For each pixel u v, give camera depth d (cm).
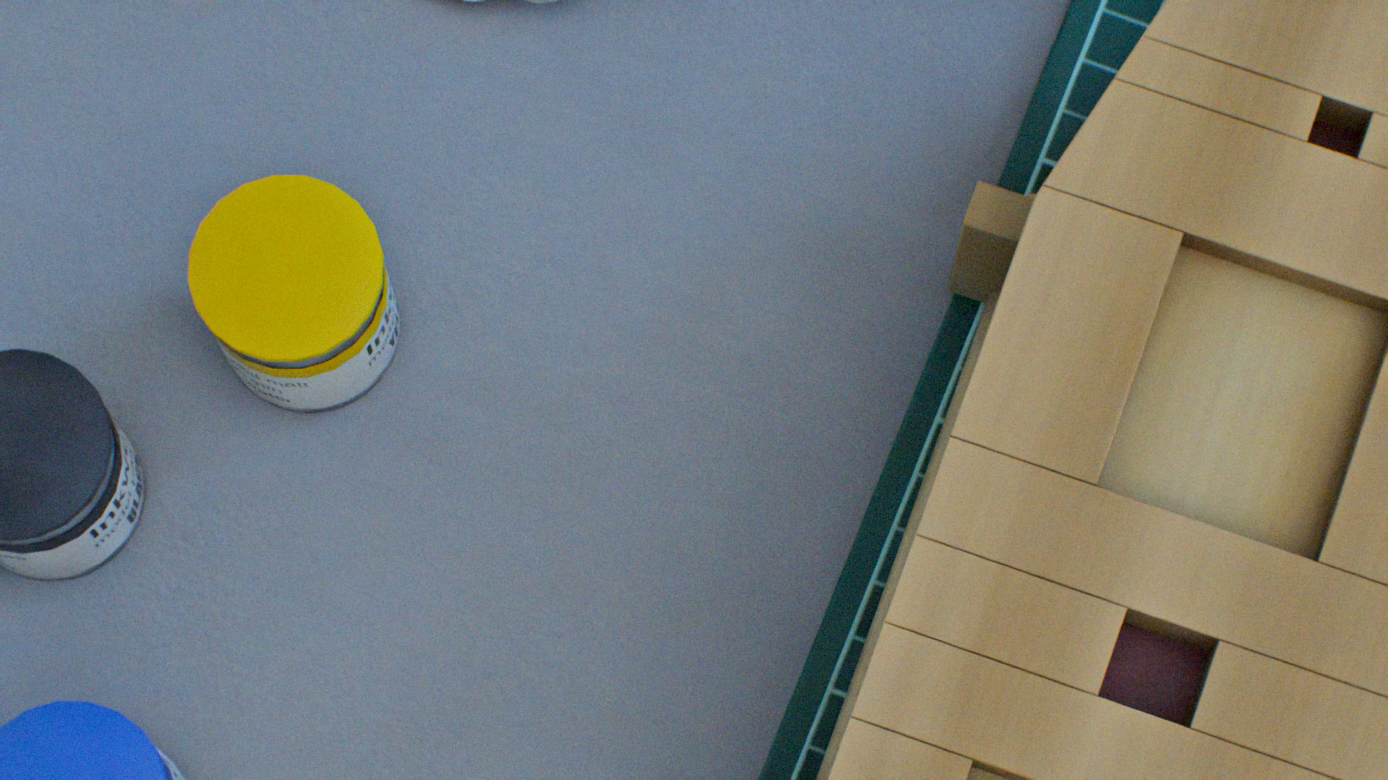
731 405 54.1
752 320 54.5
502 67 55.6
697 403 54.1
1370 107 48.5
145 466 54.1
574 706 53.0
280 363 51.3
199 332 54.5
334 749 52.9
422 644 53.3
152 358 54.4
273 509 53.9
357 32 55.7
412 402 54.2
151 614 53.5
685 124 55.3
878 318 54.5
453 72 55.6
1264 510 47.6
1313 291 48.4
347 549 53.7
